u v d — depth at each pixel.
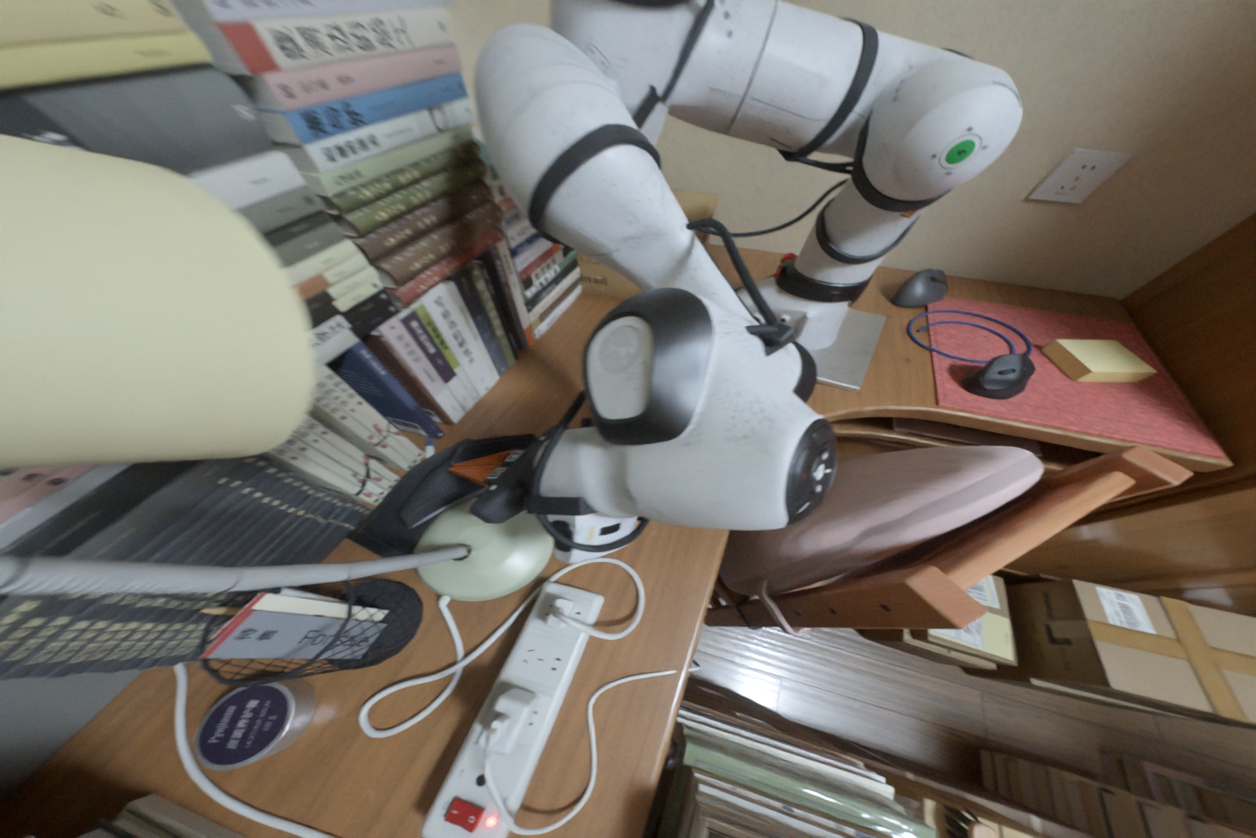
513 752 0.303
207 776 0.314
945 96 0.325
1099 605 0.772
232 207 0.248
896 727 0.908
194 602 0.319
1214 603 0.853
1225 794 0.700
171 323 0.089
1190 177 0.623
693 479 0.185
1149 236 0.703
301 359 0.113
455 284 0.454
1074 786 0.695
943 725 0.911
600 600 0.379
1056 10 0.519
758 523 0.183
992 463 0.365
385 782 0.313
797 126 0.386
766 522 0.181
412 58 0.304
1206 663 0.708
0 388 0.074
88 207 0.081
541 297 0.647
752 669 0.980
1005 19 0.536
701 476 0.182
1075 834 0.620
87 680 0.326
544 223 0.291
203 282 0.093
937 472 0.388
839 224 0.476
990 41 0.557
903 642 0.896
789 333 0.207
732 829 0.287
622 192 0.265
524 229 0.534
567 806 0.305
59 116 0.181
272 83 0.235
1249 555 0.664
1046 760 0.872
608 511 0.246
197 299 0.092
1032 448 0.678
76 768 0.316
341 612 0.344
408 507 0.438
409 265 0.375
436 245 0.398
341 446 0.393
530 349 0.670
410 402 0.459
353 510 0.438
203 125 0.222
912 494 0.379
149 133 0.205
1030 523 0.341
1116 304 0.782
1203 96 0.548
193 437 0.108
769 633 1.033
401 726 0.332
